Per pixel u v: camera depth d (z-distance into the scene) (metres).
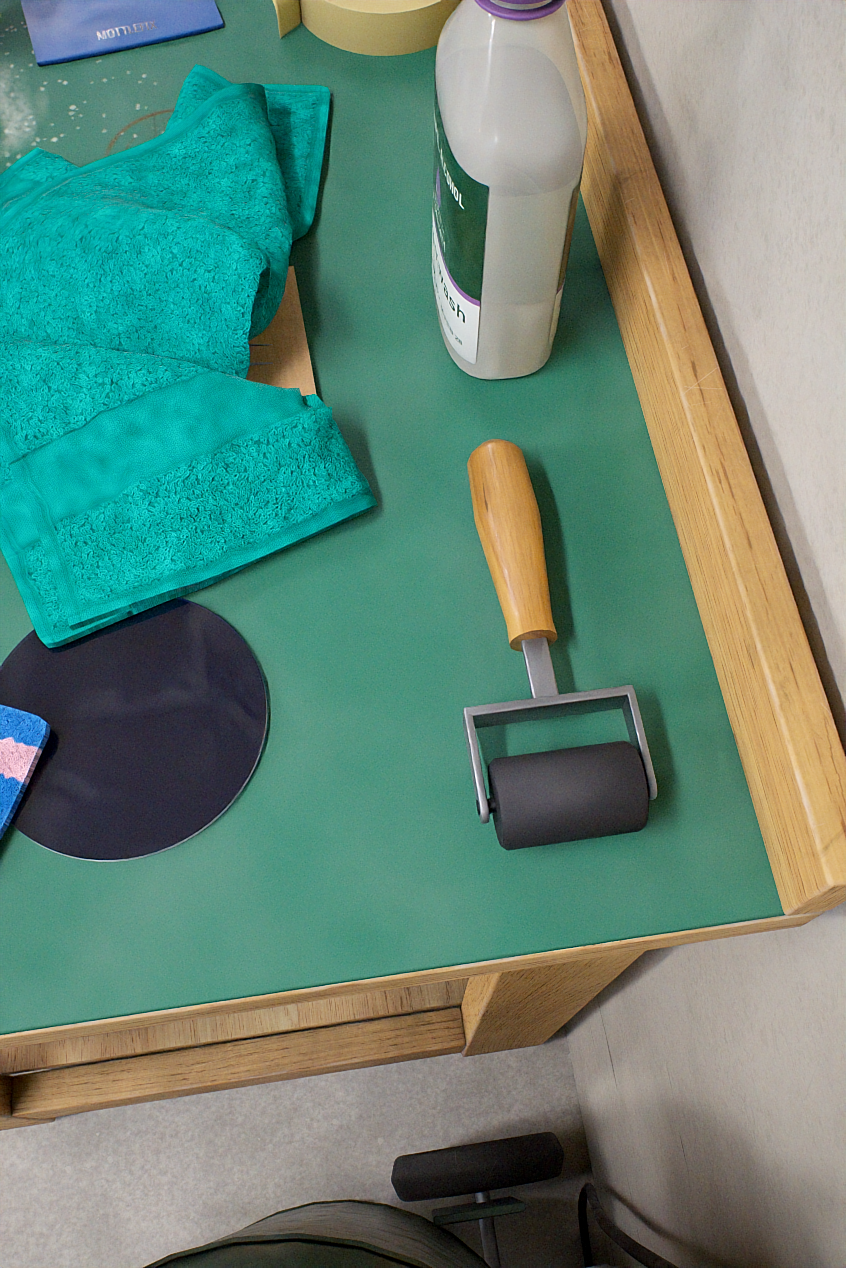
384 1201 1.122
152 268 0.453
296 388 0.455
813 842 0.358
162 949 0.388
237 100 0.520
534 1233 1.111
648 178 0.480
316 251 0.526
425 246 0.528
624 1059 0.891
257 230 0.498
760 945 0.526
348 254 0.526
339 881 0.399
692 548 0.442
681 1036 0.698
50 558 0.443
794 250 0.392
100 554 0.443
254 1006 0.399
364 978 0.385
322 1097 1.163
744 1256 0.622
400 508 0.466
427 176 0.548
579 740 0.423
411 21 0.569
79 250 0.465
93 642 0.438
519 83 0.373
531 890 0.398
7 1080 1.027
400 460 0.476
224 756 0.419
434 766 0.418
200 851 0.403
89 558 0.443
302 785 0.414
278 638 0.440
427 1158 1.005
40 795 0.412
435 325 0.508
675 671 0.435
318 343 0.503
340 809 0.410
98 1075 1.038
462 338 0.473
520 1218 1.117
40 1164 1.134
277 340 0.498
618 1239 0.691
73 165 0.534
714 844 0.406
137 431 0.440
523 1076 1.174
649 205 0.473
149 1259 1.099
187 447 0.440
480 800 0.390
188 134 0.518
